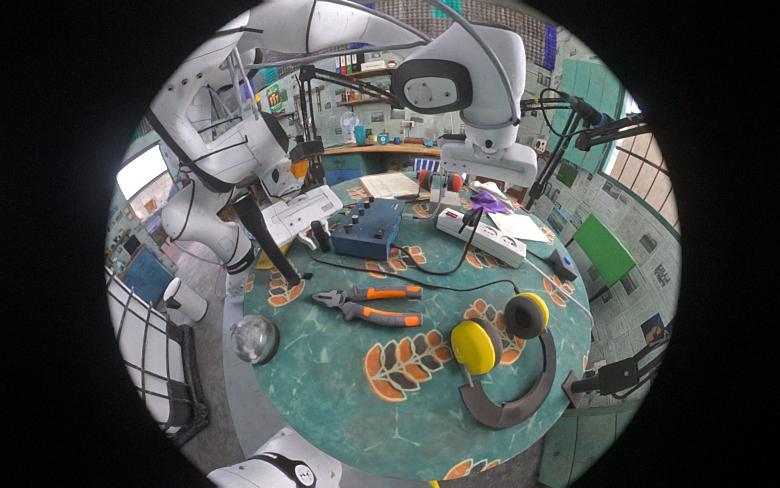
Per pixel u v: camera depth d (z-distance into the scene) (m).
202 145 0.090
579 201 0.653
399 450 0.106
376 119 1.423
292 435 0.154
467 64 0.080
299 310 0.241
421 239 0.363
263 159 0.195
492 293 0.258
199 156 0.091
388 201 0.391
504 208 0.450
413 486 0.105
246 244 0.343
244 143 0.145
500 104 0.110
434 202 0.408
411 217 0.376
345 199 0.519
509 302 0.201
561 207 0.864
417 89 0.128
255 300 0.248
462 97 0.118
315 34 0.062
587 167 0.487
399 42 0.108
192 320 0.769
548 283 0.262
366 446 0.109
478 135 0.172
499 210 0.453
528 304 0.166
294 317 0.231
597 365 0.293
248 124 0.134
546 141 0.760
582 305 0.208
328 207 0.331
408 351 0.200
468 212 0.322
